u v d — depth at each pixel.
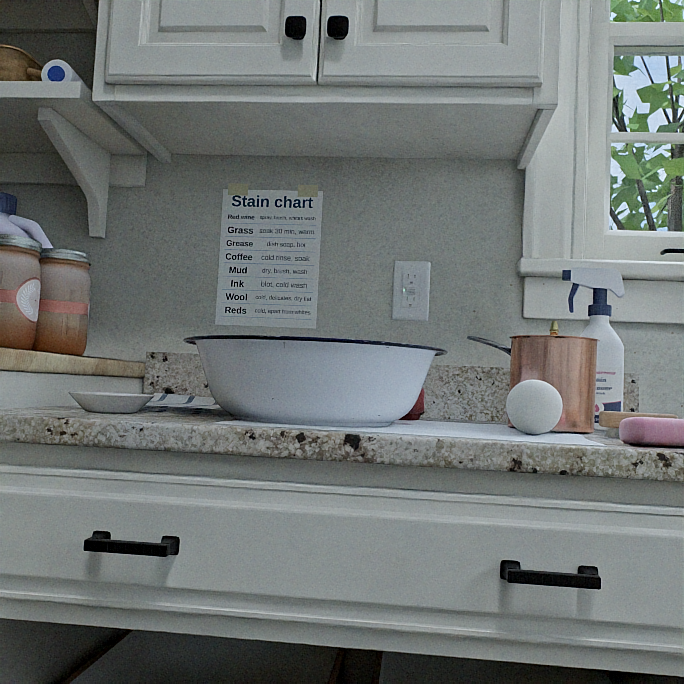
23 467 0.810
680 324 1.353
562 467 0.738
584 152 1.402
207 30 1.140
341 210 1.442
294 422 0.875
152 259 1.474
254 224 1.456
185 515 0.782
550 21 1.101
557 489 0.766
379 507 0.767
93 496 0.795
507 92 1.100
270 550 0.770
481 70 1.085
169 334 1.460
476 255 1.409
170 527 0.783
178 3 1.142
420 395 1.147
